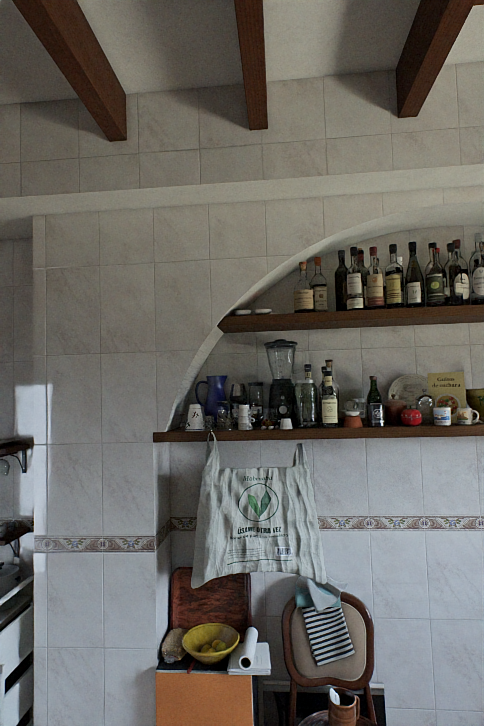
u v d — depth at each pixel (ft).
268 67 5.786
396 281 6.505
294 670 6.697
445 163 5.779
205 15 4.964
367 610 6.758
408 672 6.992
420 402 7.099
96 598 6.527
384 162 5.849
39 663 6.549
